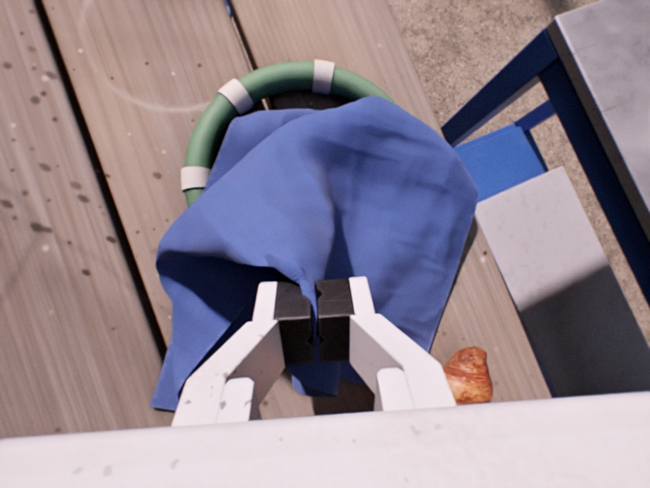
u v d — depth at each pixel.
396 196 0.178
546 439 0.051
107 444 0.052
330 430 0.053
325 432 0.053
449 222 0.184
